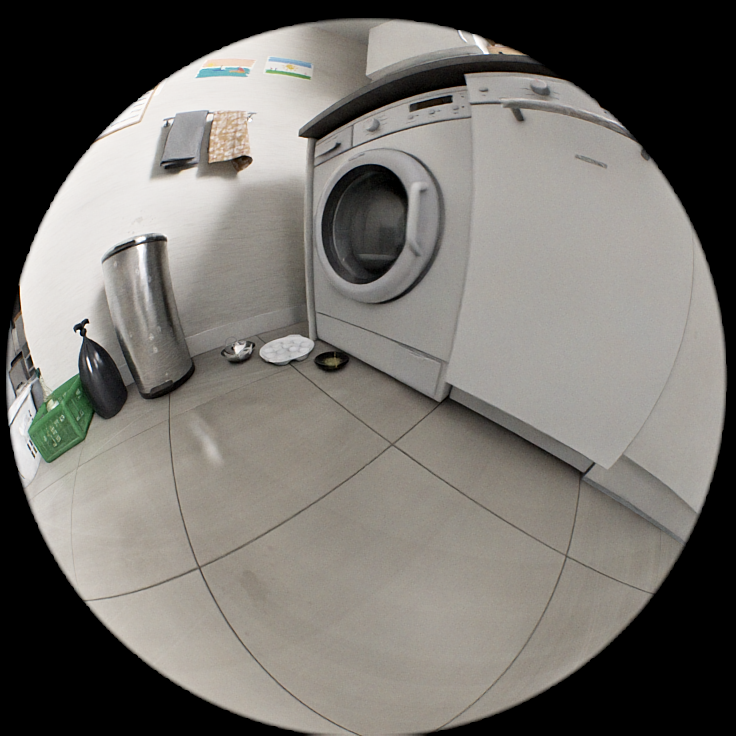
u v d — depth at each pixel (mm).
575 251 182
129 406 456
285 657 93
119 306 323
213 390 579
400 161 301
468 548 250
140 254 313
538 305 267
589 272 178
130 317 362
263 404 541
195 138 255
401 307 527
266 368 704
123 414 419
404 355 575
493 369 372
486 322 350
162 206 389
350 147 389
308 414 519
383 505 328
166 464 328
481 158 205
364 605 183
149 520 207
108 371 373
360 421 507
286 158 620
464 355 410
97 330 376
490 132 158
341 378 664
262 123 417
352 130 350
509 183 202
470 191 281
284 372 683
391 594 198
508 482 349
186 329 718
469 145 220
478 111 136
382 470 392
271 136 495
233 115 278
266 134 474
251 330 949
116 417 398
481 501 322
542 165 141
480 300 343
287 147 582
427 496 342
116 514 172
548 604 117
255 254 803
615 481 231
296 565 228
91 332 351
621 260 123
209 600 138
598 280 170
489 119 138
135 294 350
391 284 468
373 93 203
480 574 207
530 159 148
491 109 117
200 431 431
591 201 116
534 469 365
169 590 117
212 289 737
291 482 356
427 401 579
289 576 211
